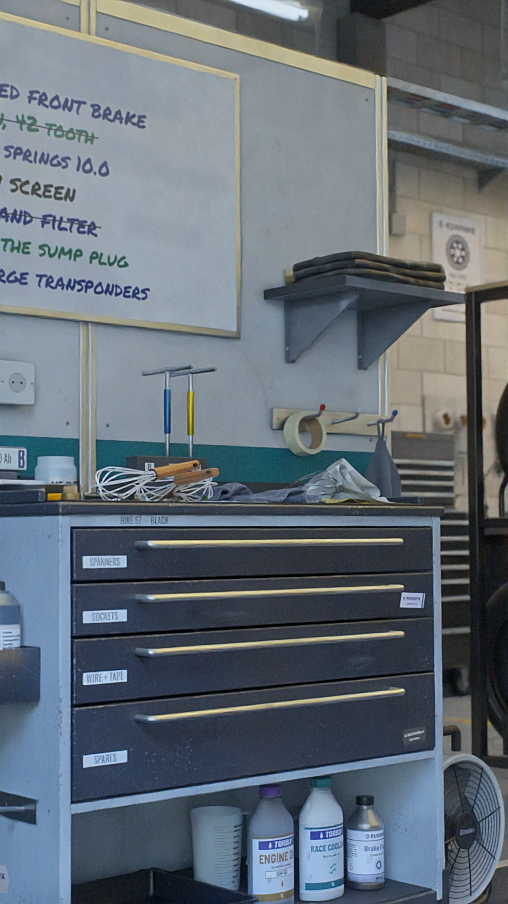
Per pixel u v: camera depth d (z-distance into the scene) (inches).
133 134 123.13
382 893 111.40
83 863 114.06
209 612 98.73
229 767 99.25
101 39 121.40
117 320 121.15
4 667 90.37
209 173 128.49
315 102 138.53
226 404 129.45
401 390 330.81
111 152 121.52
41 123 117.05
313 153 138.04
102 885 107.80
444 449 315.38
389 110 332.57
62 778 90.45
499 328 354.93
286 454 133.94
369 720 108.36
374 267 127.19
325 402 137.54
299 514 104.39
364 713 108.05
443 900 112.86
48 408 117.05
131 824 117.27
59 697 90.70
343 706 106.65
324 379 137.60
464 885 126.32
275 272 134.09
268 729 101.74
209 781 98.19
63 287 117.72
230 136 130.32
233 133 130.57
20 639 94.12
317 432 134.29
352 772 119.79
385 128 144.63
